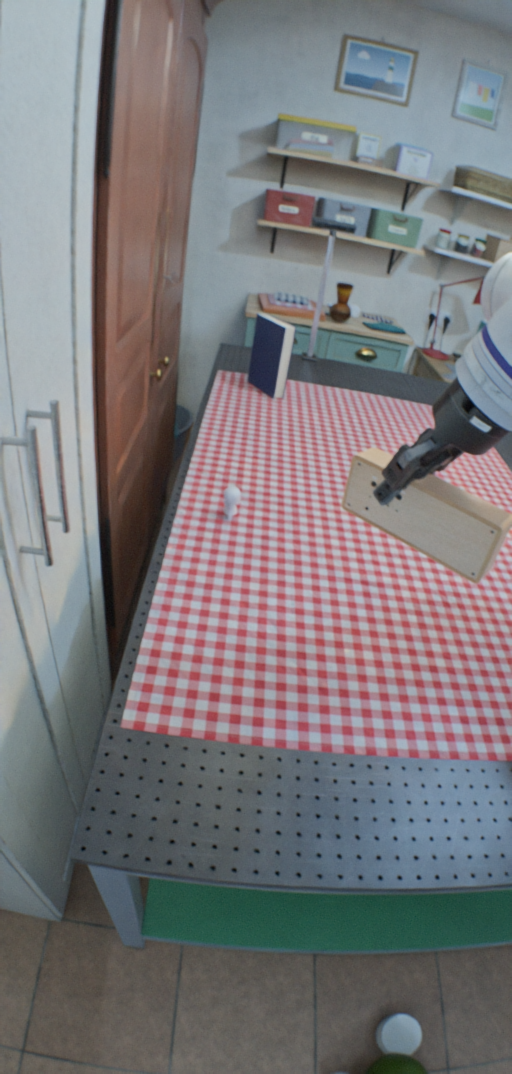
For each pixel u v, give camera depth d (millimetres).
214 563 925
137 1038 846
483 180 1883
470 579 526
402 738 680
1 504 558
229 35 1715
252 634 803
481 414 427
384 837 564
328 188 2158
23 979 904
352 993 968
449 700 741
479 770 647
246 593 874
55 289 621
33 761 779
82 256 673
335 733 677
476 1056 835
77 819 1110
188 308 2583
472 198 2035
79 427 823
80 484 895
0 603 605
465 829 577
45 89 433
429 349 2525
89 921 1042
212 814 568
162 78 871
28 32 346
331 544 1014
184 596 850
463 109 1839
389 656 800
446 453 490
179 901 928
